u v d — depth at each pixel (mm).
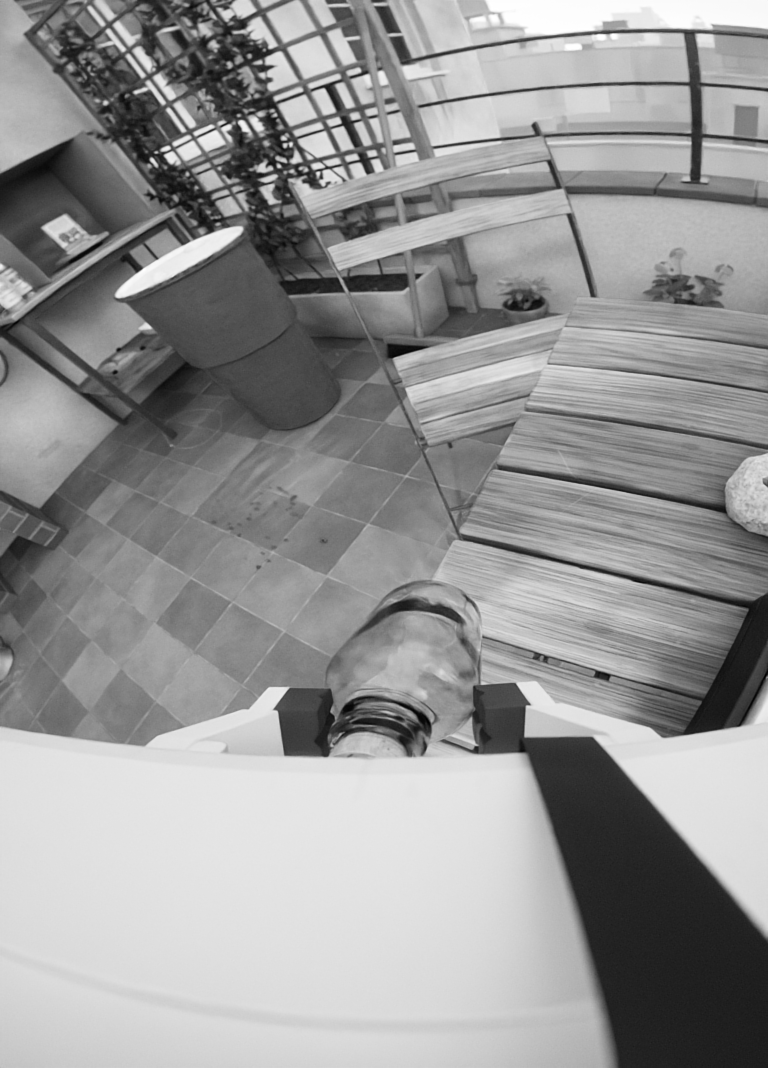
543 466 243
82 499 1685
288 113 1516
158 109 901
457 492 1112
